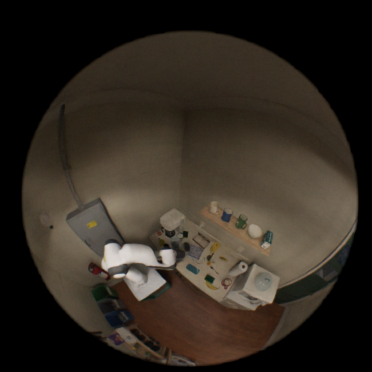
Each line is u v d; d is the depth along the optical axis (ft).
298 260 1.315
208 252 3.473
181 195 4.345
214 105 1.750
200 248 3.392
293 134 0.888
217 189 2.935
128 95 1.005
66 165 0.733
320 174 0.657
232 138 1.979
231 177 2.461
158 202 3.614
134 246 1.266
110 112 1.037
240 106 1.373
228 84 0.795
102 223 1.829
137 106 1.397
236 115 1.596
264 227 2.189
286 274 1.654
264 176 1.814
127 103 1.173
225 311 2.604
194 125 2.497
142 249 1.344
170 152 2.953
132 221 3.000
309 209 1.067
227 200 2.825
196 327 1.802
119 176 2.063
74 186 1.119
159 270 4.795
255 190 2.104
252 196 2.217
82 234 1.344
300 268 1.184
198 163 3.041
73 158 0.881
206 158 2.762
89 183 1.453
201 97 1.606
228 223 2.554
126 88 0.760
